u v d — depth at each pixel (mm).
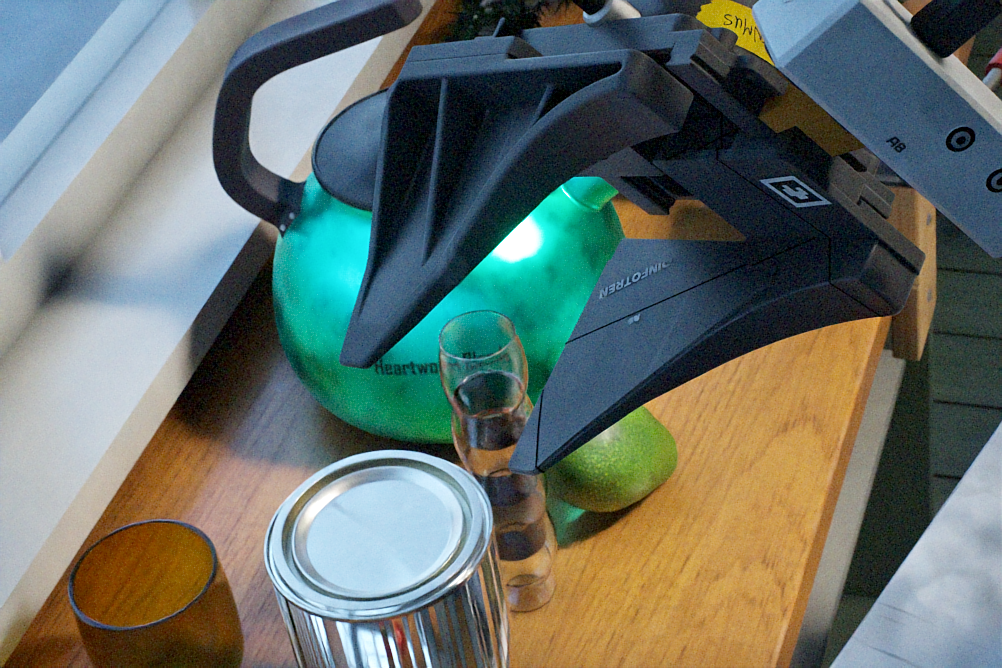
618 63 482
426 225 538
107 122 1344
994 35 2906
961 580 1064
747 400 1199
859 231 531
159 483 1215
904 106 471
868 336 1227
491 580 950
